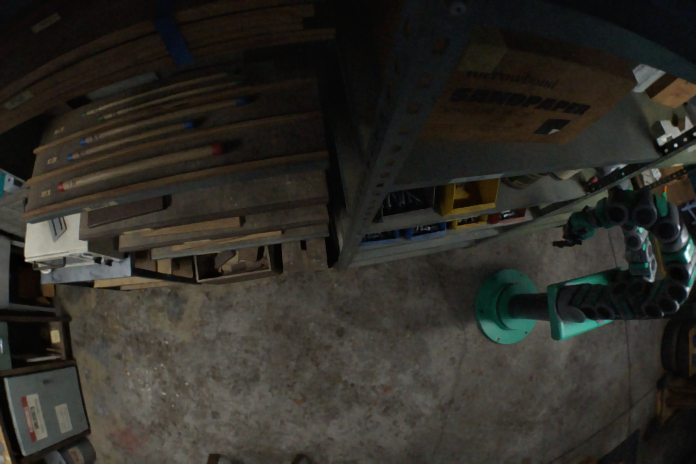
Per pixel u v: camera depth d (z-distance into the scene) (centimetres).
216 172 53.4
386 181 42.0
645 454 148.3
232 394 161.1
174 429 148.7
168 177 52.3
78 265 96.9
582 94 33.5
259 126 57.7
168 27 24.3
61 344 143.4
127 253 104.5
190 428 150.5
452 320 184.2
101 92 61.2
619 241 210.4
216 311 175.3
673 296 49.2
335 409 163.7
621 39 15.9
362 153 45.9
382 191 46.1
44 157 53.0
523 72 30.3
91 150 52.6
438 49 27.1
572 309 94.3
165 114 55.9
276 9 26.3
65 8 24.9
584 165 50.6
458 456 156.7
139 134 54.3
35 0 22.9
